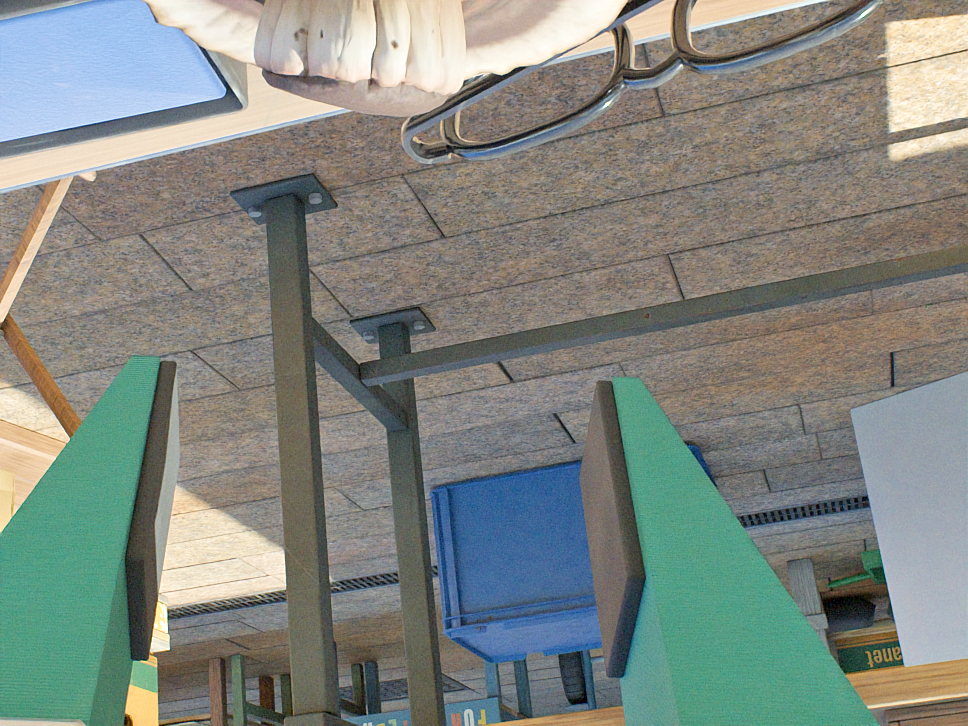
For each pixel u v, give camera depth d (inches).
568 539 129.37
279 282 80.17
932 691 62.18
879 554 172.26
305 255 81.68
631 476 6.96
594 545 7.37
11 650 5.88
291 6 11.65
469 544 131.76
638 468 6.98
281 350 78.67
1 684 5.75
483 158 15.62
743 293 83.39
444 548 132.48
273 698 208.74
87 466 6.75
